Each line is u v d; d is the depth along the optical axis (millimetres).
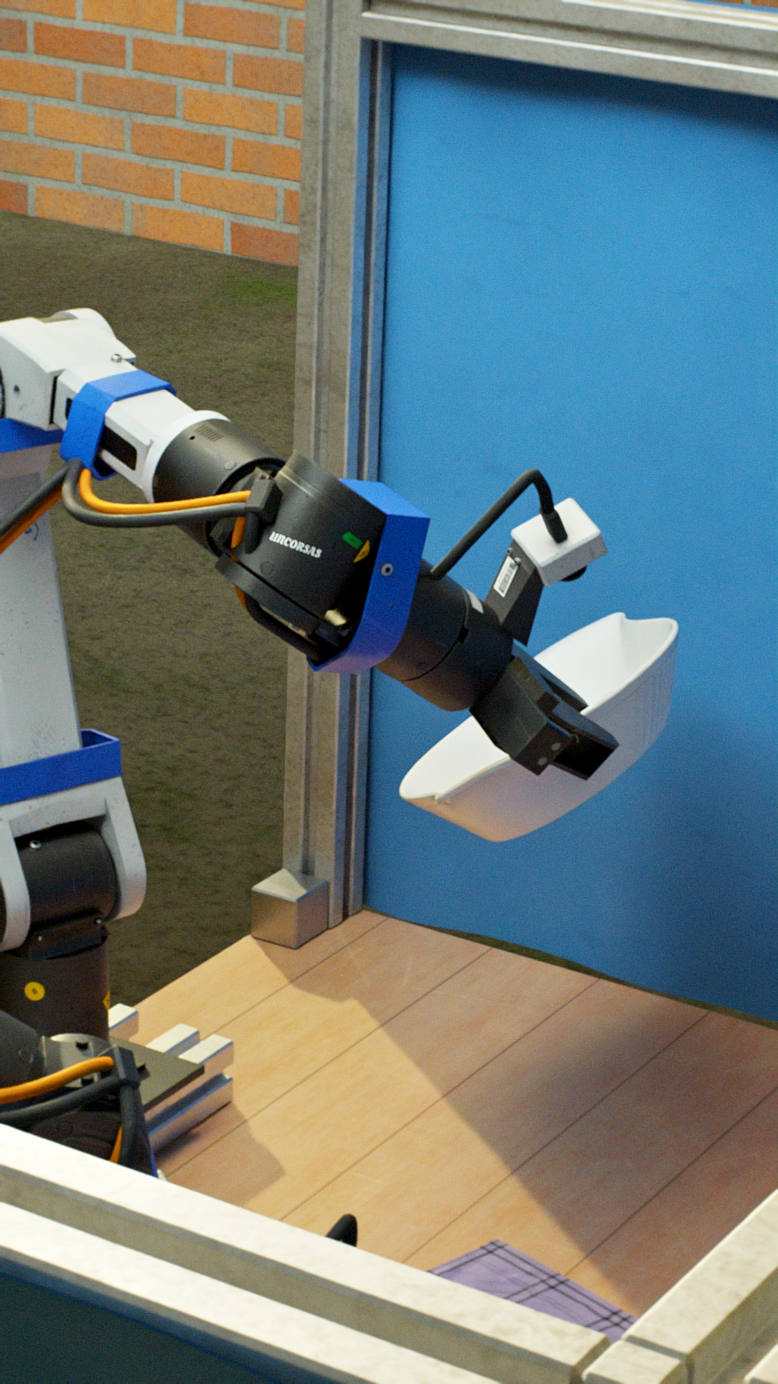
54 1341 630
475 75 2062
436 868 2248
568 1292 1831
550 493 1673
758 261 2001
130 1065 1397
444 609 1670
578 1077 2068
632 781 2147
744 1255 648
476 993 2170
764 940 2135
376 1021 2129
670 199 2013
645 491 2080
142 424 1702
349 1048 2093
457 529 2164
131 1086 1392
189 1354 612
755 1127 2016
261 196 6818
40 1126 1379
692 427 2052
